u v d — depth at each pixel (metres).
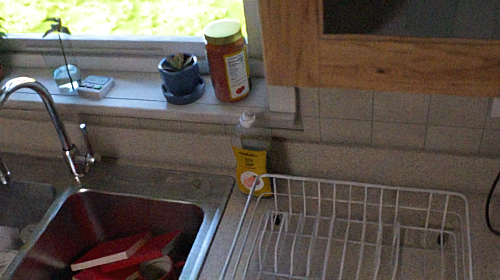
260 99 1.131
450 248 0.981
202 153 1.222
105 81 1.231
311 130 1.106
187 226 1.211
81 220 1.275
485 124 0.980
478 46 0.561
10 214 1.392
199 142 1.201
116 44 1.266
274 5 0.596
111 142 1.284
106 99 1.207
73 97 1.233
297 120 1.109
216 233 1.085
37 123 1.314
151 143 1.247
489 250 0.966
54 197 1.286
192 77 1.121
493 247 0.970
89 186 1.242
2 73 1.343
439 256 0.971
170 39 1.224
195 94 1.141
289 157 1.156
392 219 1.055
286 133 1.130
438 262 0.961
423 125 1.021
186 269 1.019
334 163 1.132
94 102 1.204
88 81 1.241
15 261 1.085
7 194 1.339
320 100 1.049
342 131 1.085
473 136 1.005
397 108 1.012
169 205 1.184
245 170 1.096
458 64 0.582
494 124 0.975
